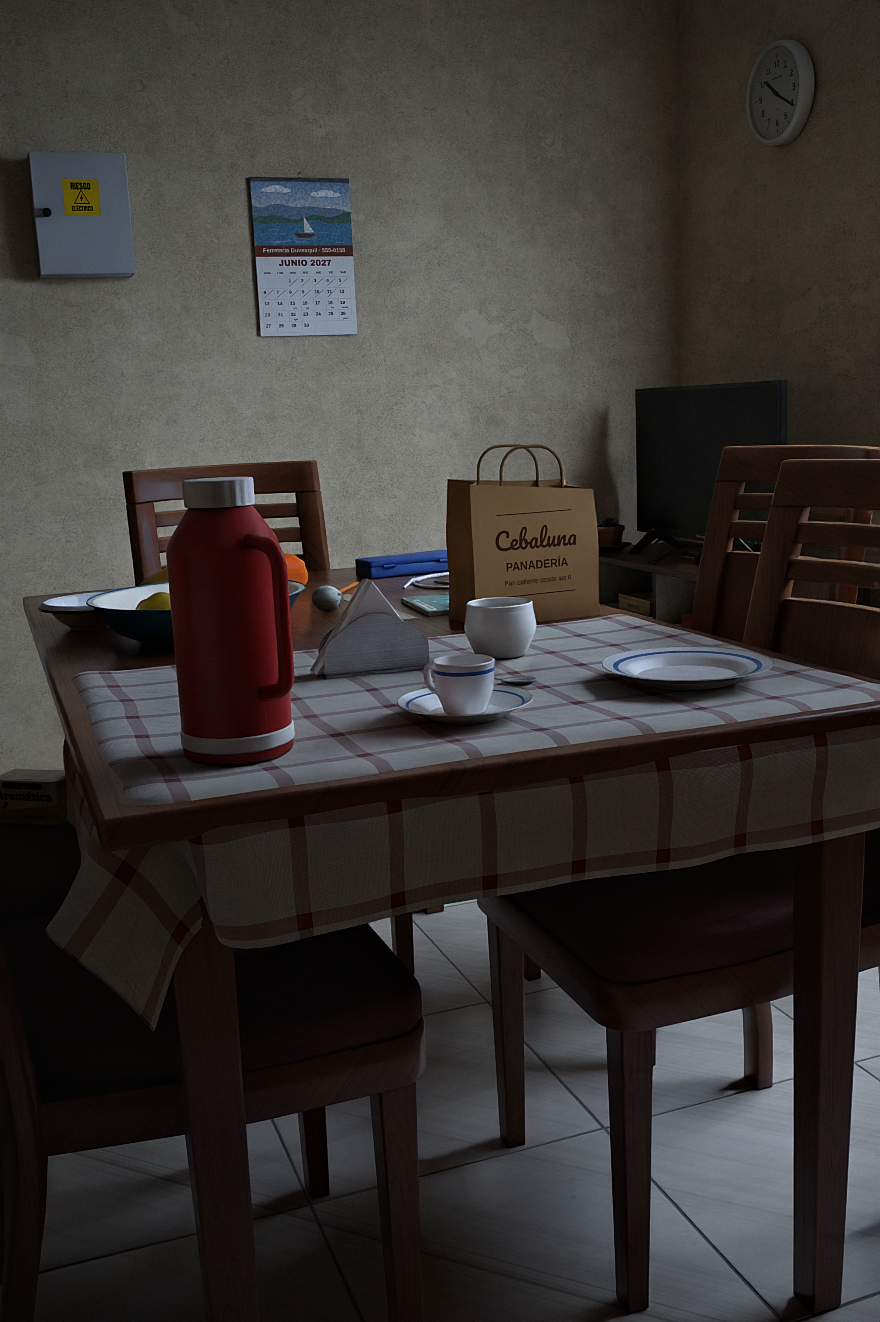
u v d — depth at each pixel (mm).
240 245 3436
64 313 3311
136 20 3245
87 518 3422
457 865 1121
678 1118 1886
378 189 3540
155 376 3420
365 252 3558
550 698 1354
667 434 3602
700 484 3468
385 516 3718
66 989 1306
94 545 3441
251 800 1051
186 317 3420
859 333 3160
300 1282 1564
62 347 3324
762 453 2322
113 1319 1511
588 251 3792
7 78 3164
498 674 1488
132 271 3267
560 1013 2233
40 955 1397
